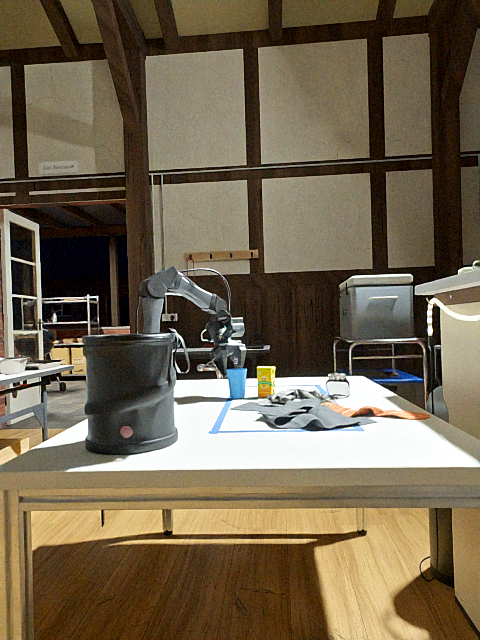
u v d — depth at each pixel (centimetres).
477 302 127.0
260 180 418.1
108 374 90.2
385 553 184.4
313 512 225.7
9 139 437.3
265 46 416.9
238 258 418.7
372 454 84.9
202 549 191.9
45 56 433.5
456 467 76.8
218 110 421.0
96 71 430.0
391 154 408.8
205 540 199.8
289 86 415.7
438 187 391.4
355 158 411.1
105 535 207.9
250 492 79.8
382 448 88.7
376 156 409.6
